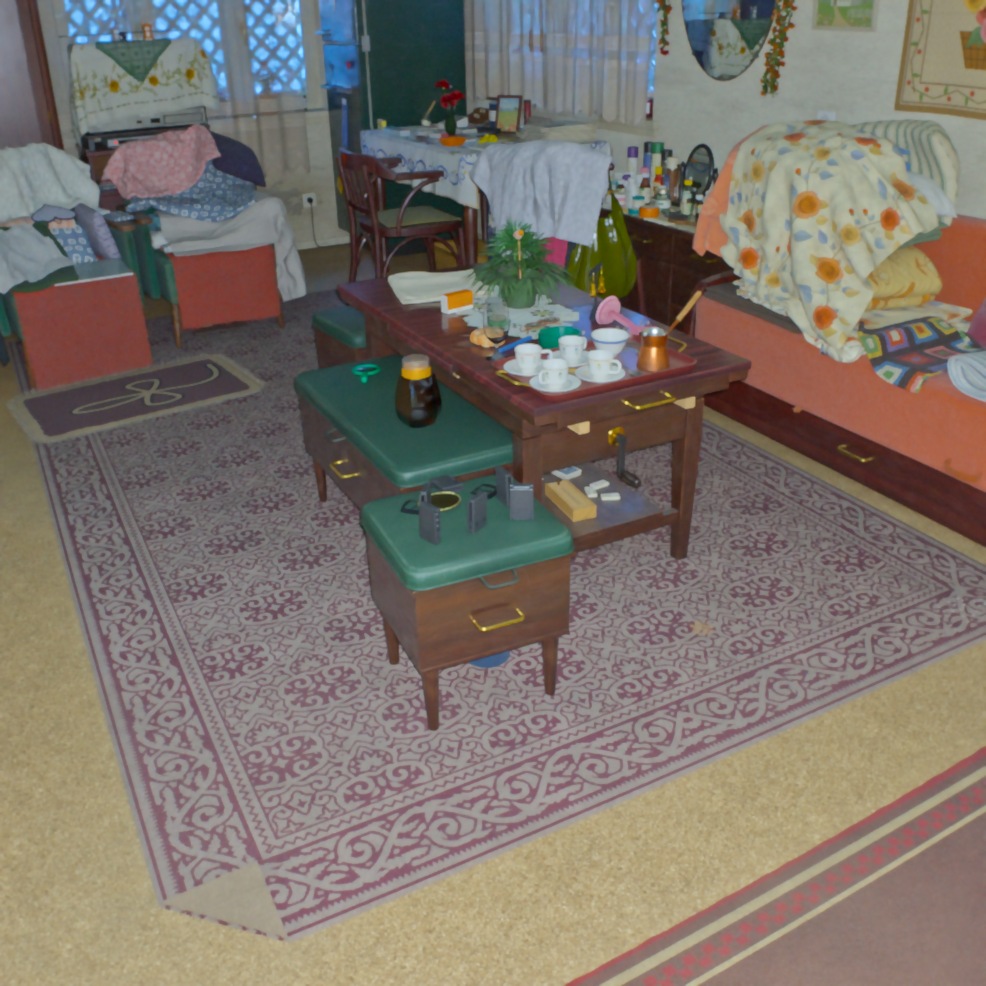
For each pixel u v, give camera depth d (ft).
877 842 5.752
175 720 6.898
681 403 7.664
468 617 6.380
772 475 10.227
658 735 6.662
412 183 15.599
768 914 5.318
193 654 7.606
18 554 9.104
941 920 5.231
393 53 17.556
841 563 8.616
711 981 4.955
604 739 6.640
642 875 5.610
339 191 19.697
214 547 9.113
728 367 7.515
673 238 12.799
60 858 5.784
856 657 7.385
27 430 11.729
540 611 6.614
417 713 6.927
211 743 6.675
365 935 5.278
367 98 17.664
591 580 8.462
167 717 6.928
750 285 10.285
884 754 6.452
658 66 14.279
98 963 5.123
